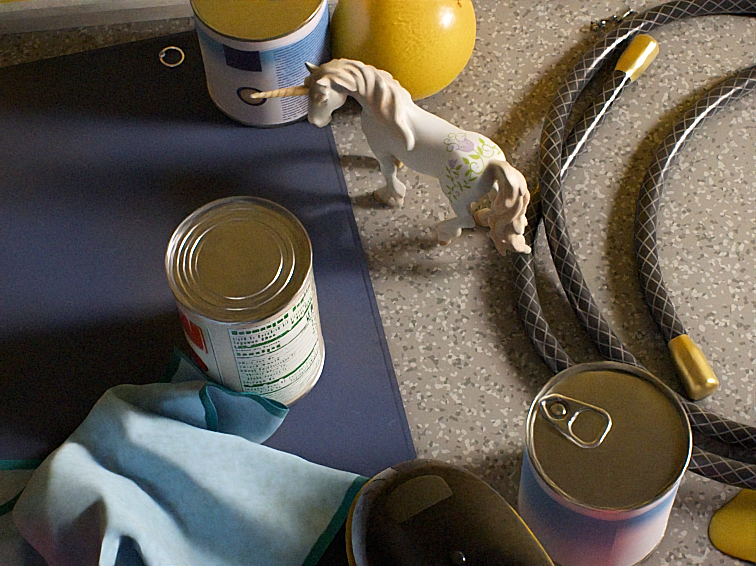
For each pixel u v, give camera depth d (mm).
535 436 699
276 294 711
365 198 857
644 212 834
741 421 785
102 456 772
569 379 714
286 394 778
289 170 863
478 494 581
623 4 920
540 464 692
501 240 805
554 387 712
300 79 849
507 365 804
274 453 766
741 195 852
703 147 868
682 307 818
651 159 865
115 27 922
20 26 917
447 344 811
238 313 707
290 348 742
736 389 794
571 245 821
